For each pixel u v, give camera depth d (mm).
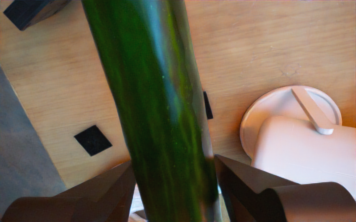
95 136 378
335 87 328
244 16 298
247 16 298
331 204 76
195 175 118
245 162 386
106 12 93
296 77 325
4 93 1295
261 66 322
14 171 1514
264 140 264
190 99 107
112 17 93
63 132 384
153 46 95
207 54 320
